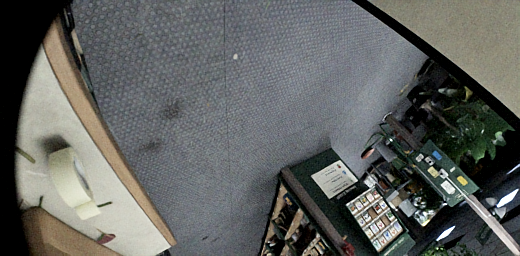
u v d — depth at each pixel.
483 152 3.017
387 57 2.404
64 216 0.271
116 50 0.933
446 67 0.877
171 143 1.540
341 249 2.514
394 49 2.364
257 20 1.251
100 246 0.349
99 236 0.344
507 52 0.698
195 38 1.122
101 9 0.782
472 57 0.791
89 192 0.219
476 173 7.275
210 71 1.319
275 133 2.219
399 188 5.623
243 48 1.336
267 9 1.234
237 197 2.761
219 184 2.300
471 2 0.716
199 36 1.127
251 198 3.030
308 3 1.356
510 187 6.335
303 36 1.535
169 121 1.400
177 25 1.021
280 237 4.238
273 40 1.418
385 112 3.659
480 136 3.124
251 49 1.374
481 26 0.726
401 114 4.276
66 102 0.185
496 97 0.781
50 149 0.202
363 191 3.086
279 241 4.871
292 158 2.867
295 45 1.554
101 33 0.845
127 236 0.392
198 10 1.028
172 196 1.978
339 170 3.186
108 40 0.883
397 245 2.749
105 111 1.098
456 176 3.234
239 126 1.834
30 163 0.194
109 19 0.828
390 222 2.842
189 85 1.303
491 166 7.503
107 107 1.090
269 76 1.628
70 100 0.186
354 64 2.144
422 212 8.659
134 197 0.334
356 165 5.126
